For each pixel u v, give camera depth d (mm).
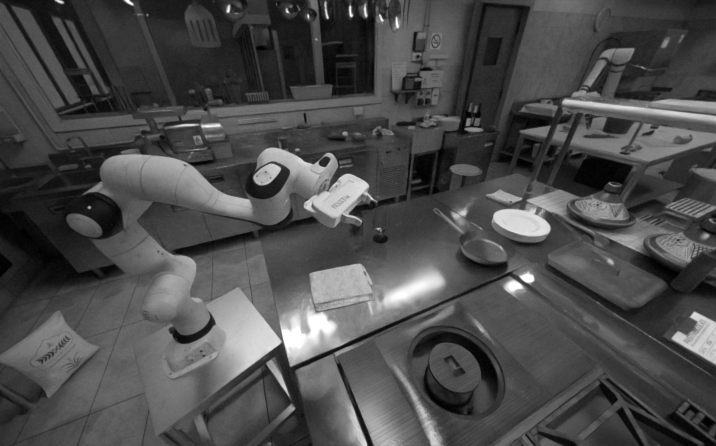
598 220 1311
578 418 708
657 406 678
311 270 1121
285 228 2995
